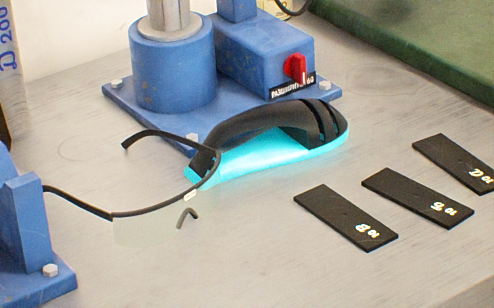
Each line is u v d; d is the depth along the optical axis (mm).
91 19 1569
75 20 1555
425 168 1315
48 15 1529
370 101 1448
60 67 1571
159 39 1387
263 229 1234
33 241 1143
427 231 1216
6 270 1165
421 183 1291
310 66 1451
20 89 1400
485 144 1351
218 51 1489
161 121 1410
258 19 1484
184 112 1424
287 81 1439
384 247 1197
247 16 1481
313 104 1349
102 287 1167
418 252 1187
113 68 1557
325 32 1613
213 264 1189
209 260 1194
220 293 1149
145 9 1612
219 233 1233
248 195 1289
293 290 1147
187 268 1185
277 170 1328
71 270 1160
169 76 1397
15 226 1133
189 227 1245
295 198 1271
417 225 1226
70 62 1577
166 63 1389
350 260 1182
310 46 1437
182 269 1184
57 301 1152
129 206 1284
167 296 1149
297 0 1704
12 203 1116
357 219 1232
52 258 1165
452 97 1445
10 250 1173
